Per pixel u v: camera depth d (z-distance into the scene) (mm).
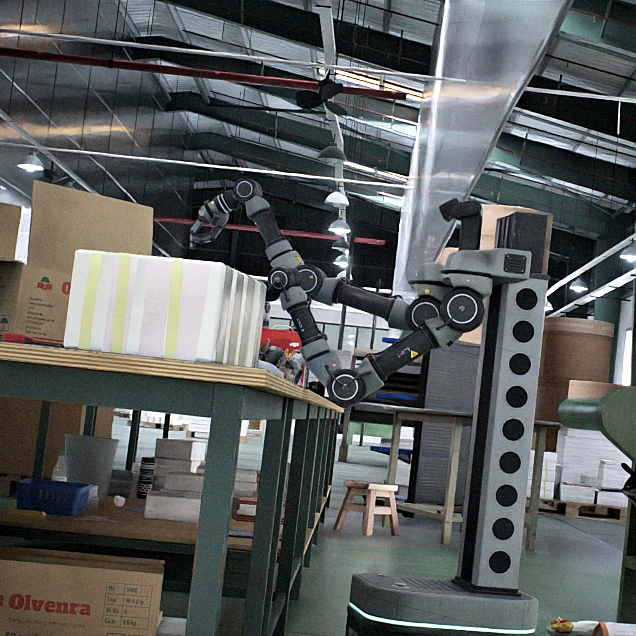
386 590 4310
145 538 6116
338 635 5183
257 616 3484
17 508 6610
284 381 2689
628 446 4924
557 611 6575
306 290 4825
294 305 4378
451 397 12203
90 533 6108
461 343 12202
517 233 4551
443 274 4626
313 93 16027
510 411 4496
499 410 4490
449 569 7995
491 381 4555
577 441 16249
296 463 4854
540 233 4565
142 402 2204
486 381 4616
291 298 4371
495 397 4497
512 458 4488
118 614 2984
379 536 9756
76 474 7680
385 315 4804
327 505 12046
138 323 2222
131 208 3509
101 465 7706
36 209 3293
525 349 4518
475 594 4392
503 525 4470
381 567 7723
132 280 2228
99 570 2984
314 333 4379
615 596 7479
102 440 7693
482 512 4479
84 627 2973
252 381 2176
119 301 2226
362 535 9694
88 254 2238
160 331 2217
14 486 10438
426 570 7810
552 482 14695
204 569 2180
